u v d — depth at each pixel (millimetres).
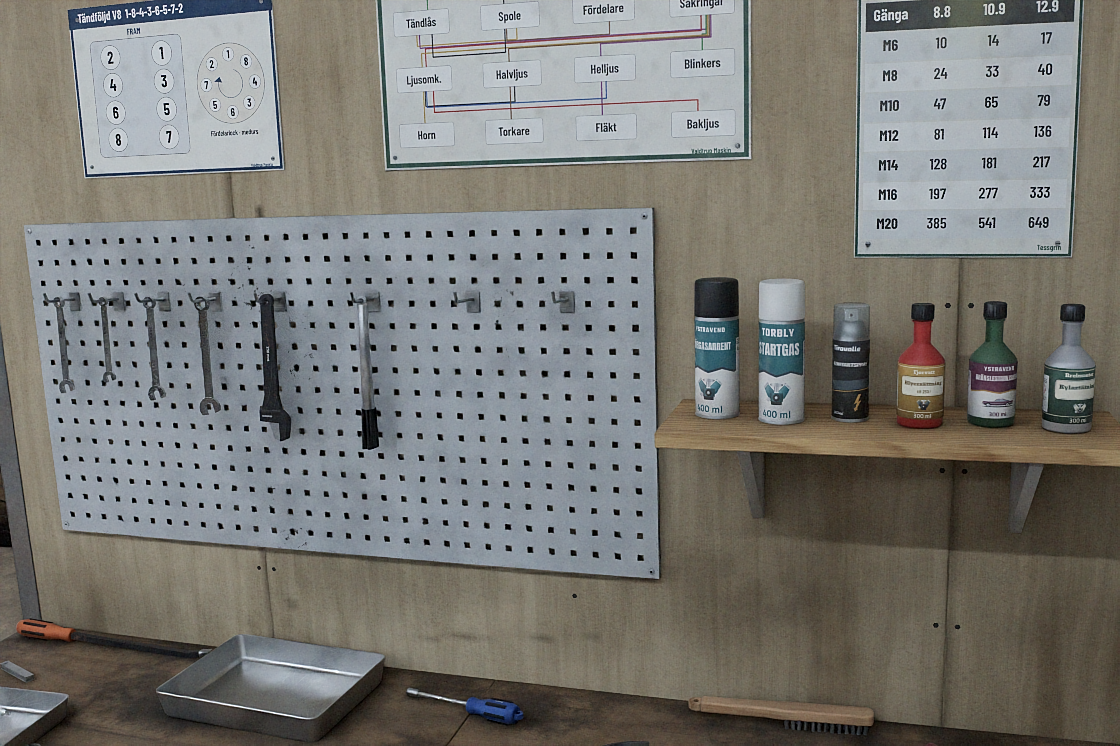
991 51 1464
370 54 1732
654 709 1761
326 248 1803
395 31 1710
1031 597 1593
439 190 1743
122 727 1756
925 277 1550
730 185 1606
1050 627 1593
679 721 1720
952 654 1645
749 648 1741
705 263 1640
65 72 1909
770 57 1553
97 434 2022
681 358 1680
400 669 1936
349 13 1729
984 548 1600
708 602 1746
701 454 1701
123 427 2001
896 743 1627
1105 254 1473
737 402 1556
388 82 1730
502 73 1672
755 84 1567
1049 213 1482
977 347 1547
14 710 1810
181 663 1986
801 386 1500
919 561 1632
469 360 1766
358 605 1945
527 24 1645
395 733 1714
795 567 1692
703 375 1544
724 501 1705
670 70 1596
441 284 1755
